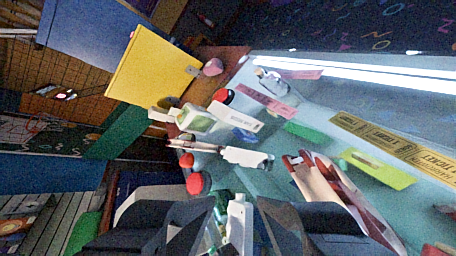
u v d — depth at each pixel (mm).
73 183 1570
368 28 1091
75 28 758
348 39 1168
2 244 977
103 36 817
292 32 1659
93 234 1043
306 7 1649
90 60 866
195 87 716
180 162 440
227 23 2926
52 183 1475
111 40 841
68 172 1649
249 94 402
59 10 699
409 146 166
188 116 404
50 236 1115
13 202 1095
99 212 1175
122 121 1733
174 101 811
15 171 1414
